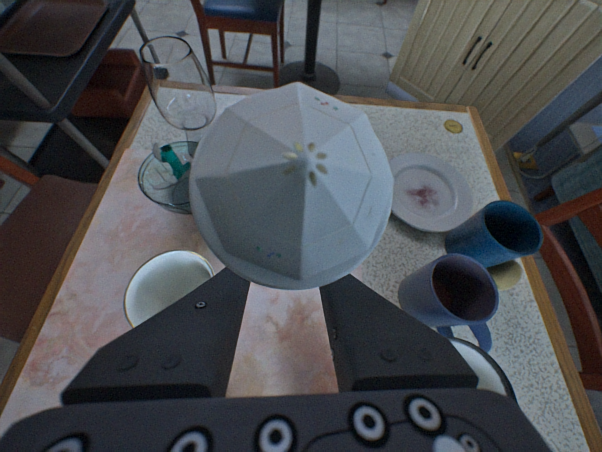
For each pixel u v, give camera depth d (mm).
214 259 381
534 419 316
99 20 1037
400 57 1489
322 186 54
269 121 59
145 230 394
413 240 417
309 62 1568
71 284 352
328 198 56
